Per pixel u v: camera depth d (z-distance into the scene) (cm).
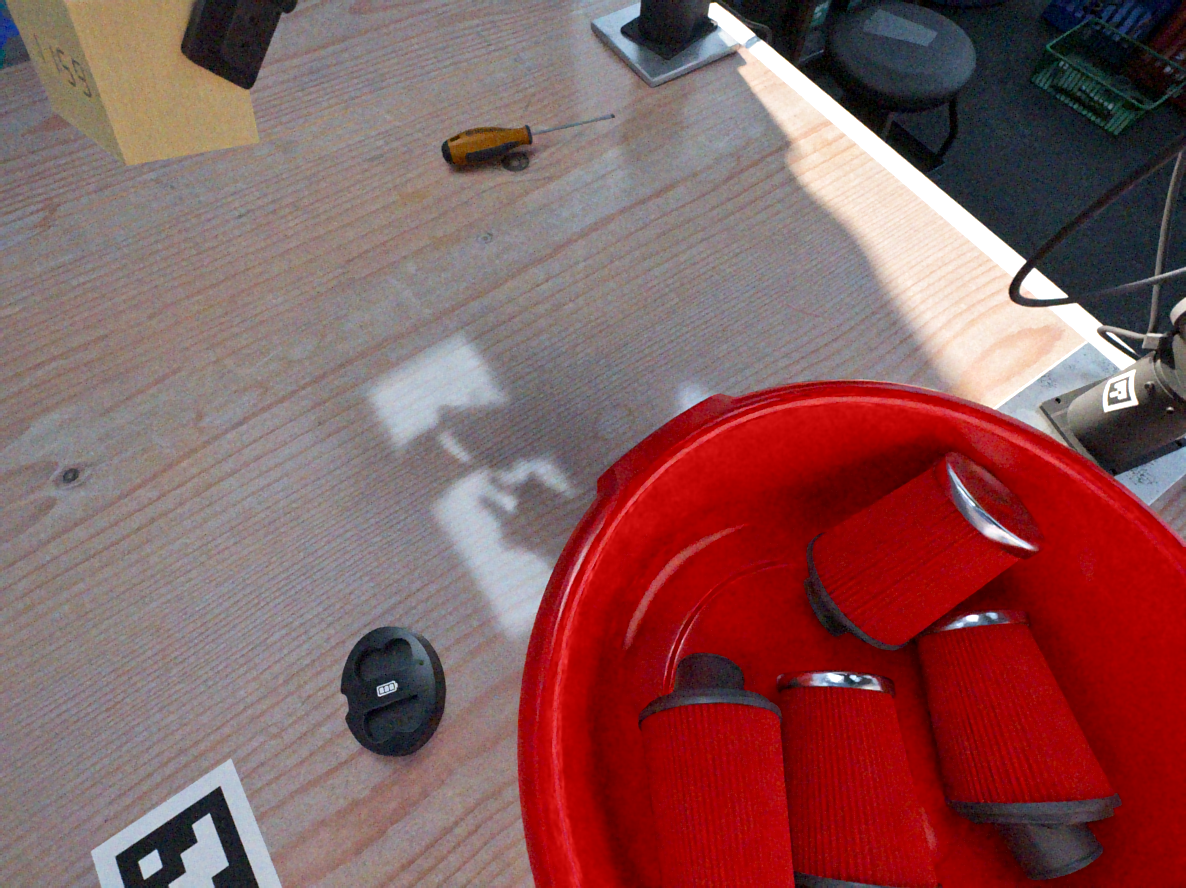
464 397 50.2
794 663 41.6
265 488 46.5
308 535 45.0
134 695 40.2
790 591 43.7
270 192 59.2
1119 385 44.2
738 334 53.4
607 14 72.3
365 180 60.2
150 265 55.2
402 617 42.7
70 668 40.8
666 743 32.8
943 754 36.3
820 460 40.9
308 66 67.2
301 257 56.0
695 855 29.3
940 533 33.0
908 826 31.1
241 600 42.9
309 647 41.7
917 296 55.6
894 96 119.8
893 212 59.9
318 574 43.8
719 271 56.3
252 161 60.9
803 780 33.3
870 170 62.3
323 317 53.2
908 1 171.5
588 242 57.4
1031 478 35.4
